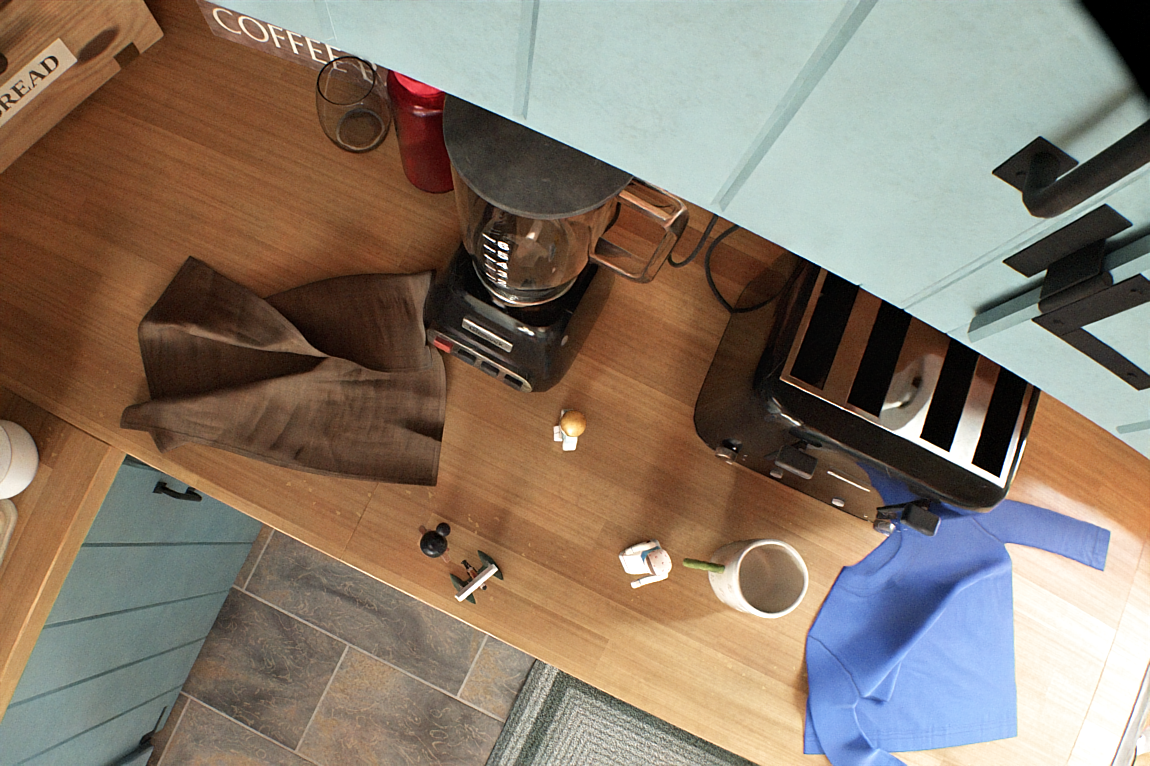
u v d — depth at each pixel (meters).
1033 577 0.779
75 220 0.815
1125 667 0.768
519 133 0.441
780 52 0.238
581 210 0.441
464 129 0.445
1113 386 0.311
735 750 0.761
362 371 0.797
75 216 0.816
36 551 0.779
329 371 0.775
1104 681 0.767
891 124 0.243
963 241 0.281
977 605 0.774
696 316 0.805
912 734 0.760
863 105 0.242
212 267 0.809
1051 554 0.781
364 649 1.668
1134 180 0.217
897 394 0.604
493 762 1.636
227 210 0.816
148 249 0.812
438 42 0.325
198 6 0.842
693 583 0.778
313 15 0.345
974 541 0.780
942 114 0.226
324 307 0.799
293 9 0.346
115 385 0.797
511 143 0.441
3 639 0.770
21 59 0.701
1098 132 0.191
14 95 0.732
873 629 0.765
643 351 0.801
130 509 0.951
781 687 0.768
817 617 0.773
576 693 1.653
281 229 0.814
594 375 0.799
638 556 0.723
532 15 0.285
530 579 0.778
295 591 1.680
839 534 0.783
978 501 0.597
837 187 0.292
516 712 1.647
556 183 0.440
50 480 0.786
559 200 0.440
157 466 0.788
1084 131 0.195
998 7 0.174
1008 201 0.246
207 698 1.656
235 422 0.785
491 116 0.443
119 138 0.825
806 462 0.622
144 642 1.212
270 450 0.789
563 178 0.439
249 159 0.822
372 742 1.649
